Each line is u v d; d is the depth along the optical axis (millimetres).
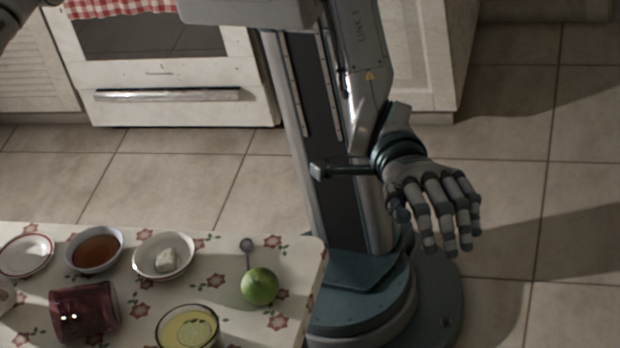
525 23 3035
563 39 2930
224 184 2876
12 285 1663
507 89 2837
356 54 1207
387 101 1202
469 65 2960
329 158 1204
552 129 2672
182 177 2949
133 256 1587
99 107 3091
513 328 2250
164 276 1537
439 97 2653
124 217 2893
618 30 2892
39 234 1717
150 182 2973
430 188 1038
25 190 3112
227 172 2909
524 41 2973
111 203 2953
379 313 2208
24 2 1501
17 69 3103
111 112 3090
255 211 2761
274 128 2994
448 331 2237
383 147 1148
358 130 1189
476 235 1038
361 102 1199
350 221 2267
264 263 1542
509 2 3002
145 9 2663
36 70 3090
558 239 2396
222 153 2978
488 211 2525
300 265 1518
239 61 2767
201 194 2872
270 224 2709
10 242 1723
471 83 2898
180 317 1349
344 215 2262
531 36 2981
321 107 2055
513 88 2833
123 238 1624
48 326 1572
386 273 2267
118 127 3213
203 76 2850
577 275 2303
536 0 2964
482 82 2888
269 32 1972
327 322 2229
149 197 2925
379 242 2277
